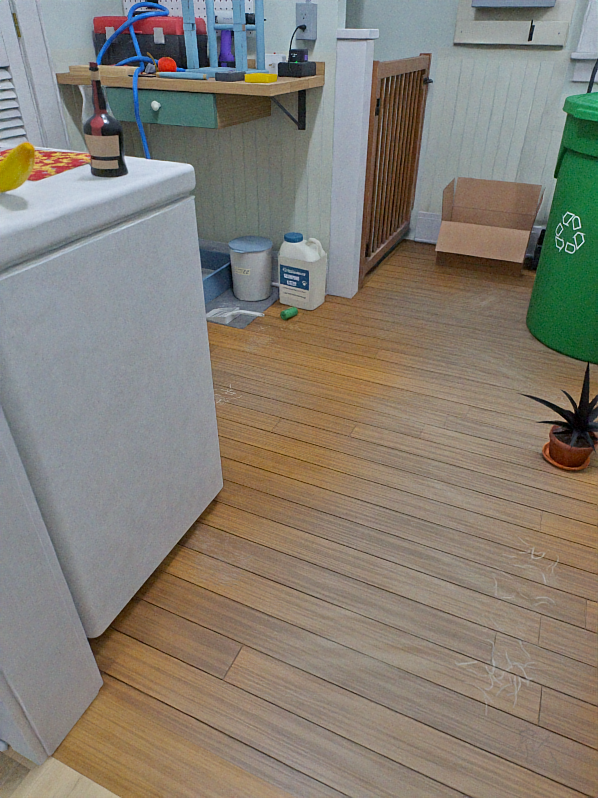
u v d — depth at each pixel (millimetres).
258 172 2444
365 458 1629
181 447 1220
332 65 2096
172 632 1157
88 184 881
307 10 1994
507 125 2797
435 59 2779
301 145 2303
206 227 2705
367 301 2556
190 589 1246
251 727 1003
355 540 1369
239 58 1904
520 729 1004
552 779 939
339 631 1163
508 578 1279
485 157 2913
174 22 2032
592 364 2099
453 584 1264
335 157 2268
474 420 1792
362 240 2501
